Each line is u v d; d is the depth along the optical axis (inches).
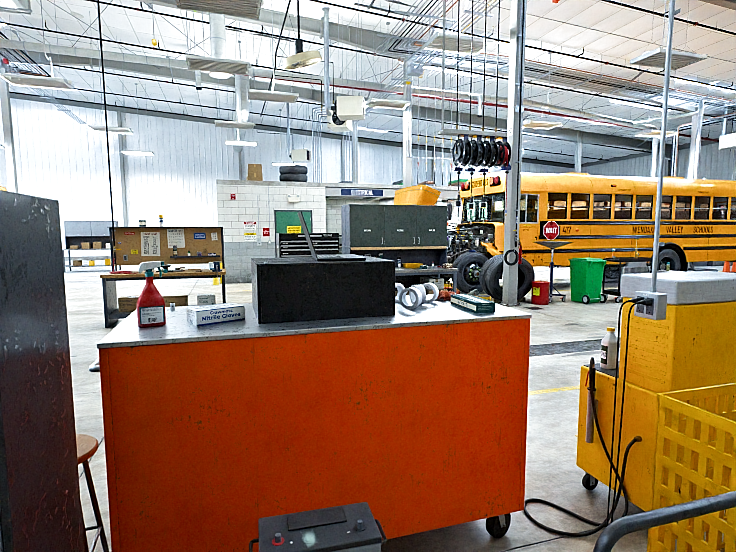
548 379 190.21
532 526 96.10
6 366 42.23
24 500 44.93
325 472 76.14
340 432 76.22
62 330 56.49
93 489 82.35
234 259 538.17
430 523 83.23
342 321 78.64
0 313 41.48
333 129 563.04
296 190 551.62
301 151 812.96
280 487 74.07
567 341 254.90
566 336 266.80
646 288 90.17
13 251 44.41
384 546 90.10
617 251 484.42
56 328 54.58
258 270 75.72
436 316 82.97
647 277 90.14
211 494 70.86
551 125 601.93
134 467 67.12
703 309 86.89
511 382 85.44
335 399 75.37
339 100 490.55
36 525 47.43
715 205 608.49
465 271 438.87
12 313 43.74
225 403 70.10
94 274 655.43
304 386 73.57
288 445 73.76
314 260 84.89
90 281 564.67
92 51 510.22
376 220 326.87
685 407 61.04
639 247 493.10
